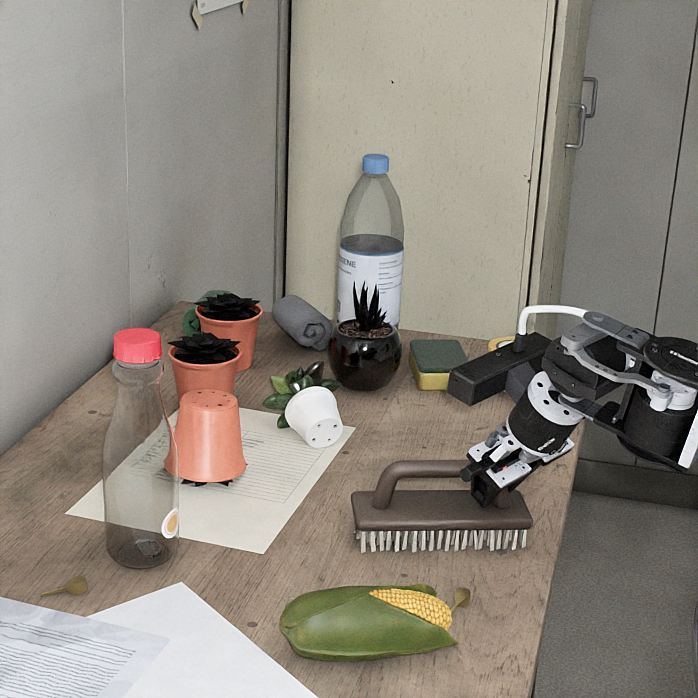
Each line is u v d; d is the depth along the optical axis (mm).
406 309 2323
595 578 2782
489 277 2261
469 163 2196
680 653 2534
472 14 2104
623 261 2924
